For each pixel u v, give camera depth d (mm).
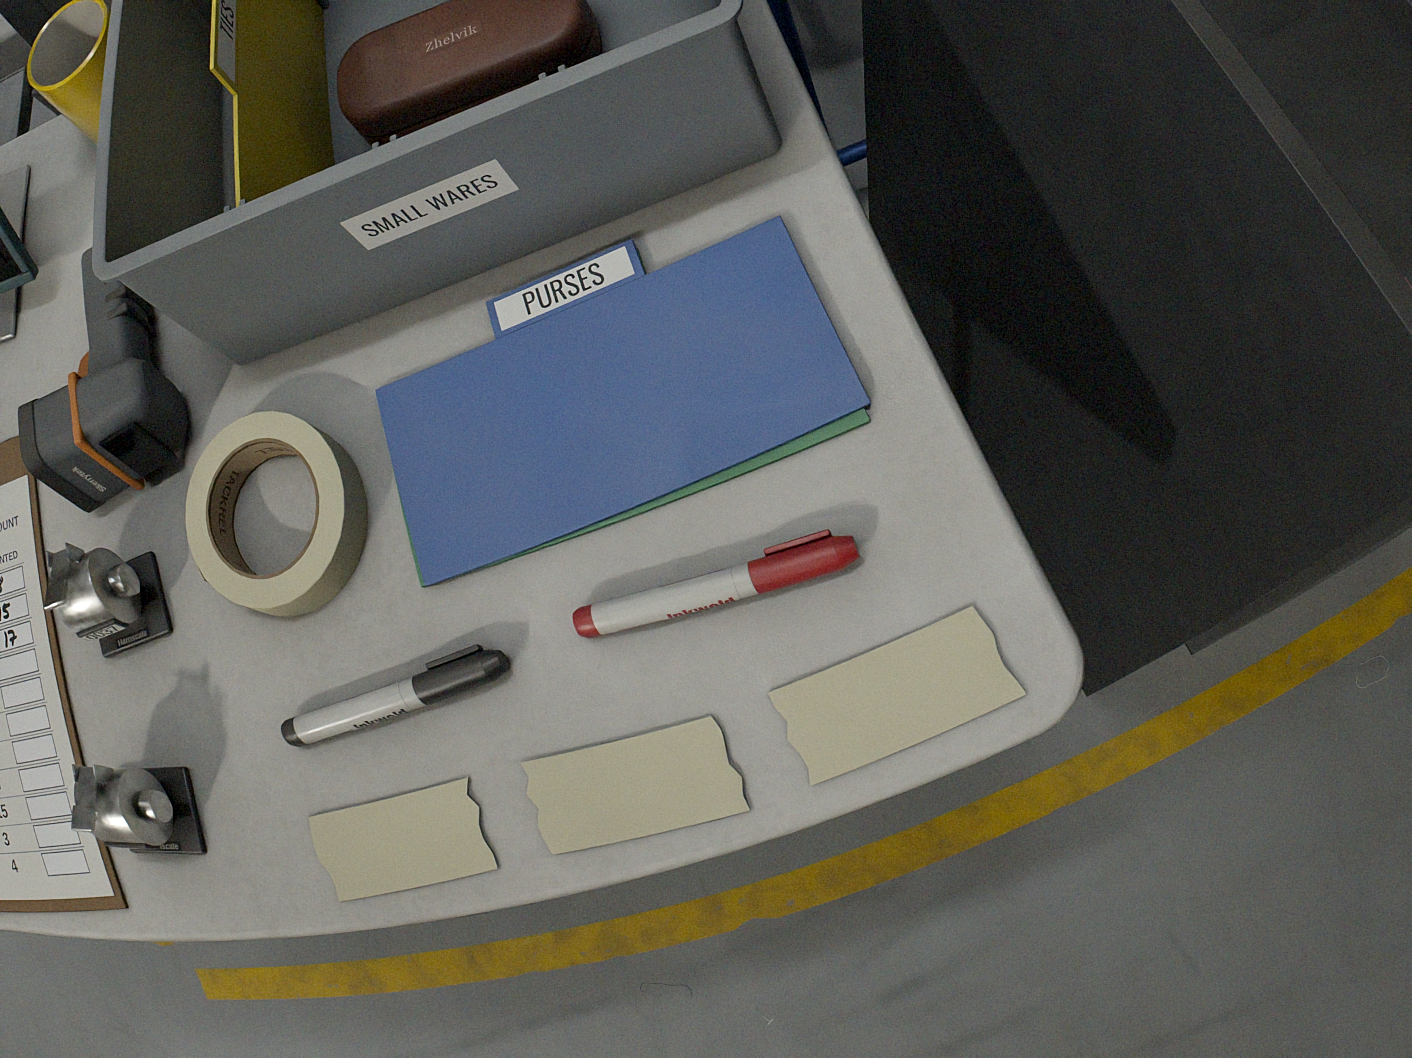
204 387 518
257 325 505
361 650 426
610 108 506
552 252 565
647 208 579
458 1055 709
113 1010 630
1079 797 922
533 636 434
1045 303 730
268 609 419
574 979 794
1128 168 540
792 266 544
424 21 612
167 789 360
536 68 600
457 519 466
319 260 491
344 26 675
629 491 474
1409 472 367
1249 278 452
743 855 900
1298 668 982
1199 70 445
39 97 1165
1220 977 766
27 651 398
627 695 416
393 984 763
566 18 604
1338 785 890
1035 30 603
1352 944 765
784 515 469
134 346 500
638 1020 764
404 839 362
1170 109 480
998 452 1004
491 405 505
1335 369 403
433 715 407
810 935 838
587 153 522
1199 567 598
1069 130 599
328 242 485
